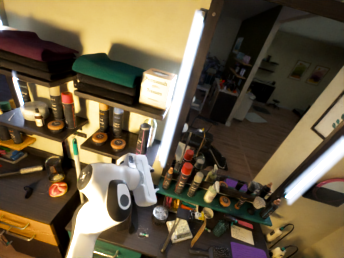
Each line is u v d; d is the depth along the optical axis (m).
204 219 0.640
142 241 0.880
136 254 0.875
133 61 0.726
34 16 0.697
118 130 0.840
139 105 0.623
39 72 0.599
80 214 0.429
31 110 0.781
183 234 0.930
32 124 0.792
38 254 1.185
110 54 0.726
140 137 0.679
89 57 0.554
